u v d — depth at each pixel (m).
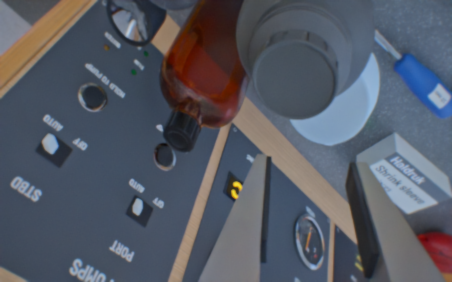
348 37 0.173
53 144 0.267
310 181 0.532
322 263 0.476
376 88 0.349
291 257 0.433
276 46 0.166
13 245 0.233
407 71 0.347
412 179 0.446
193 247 0.335
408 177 0.446
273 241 0.420
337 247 0.517
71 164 0.279
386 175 0.458
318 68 0.167
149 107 0.356
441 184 0.445
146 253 0.298
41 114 0.276
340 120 0.360
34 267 0.237
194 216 0.352
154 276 0.296
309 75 0.172
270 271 0.398
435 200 0.460
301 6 0.167
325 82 0.172
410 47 0.353
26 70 0.282
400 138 0.442
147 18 0.247
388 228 0.077
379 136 0.457
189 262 0.325
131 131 0.330
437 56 0.350
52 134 0.275
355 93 0.336
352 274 0.520
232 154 0.422
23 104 0.268
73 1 0.333
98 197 0.285
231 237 0.078
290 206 0.469
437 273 0.067
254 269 0.071
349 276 0.513
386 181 0.467
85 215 0.273
